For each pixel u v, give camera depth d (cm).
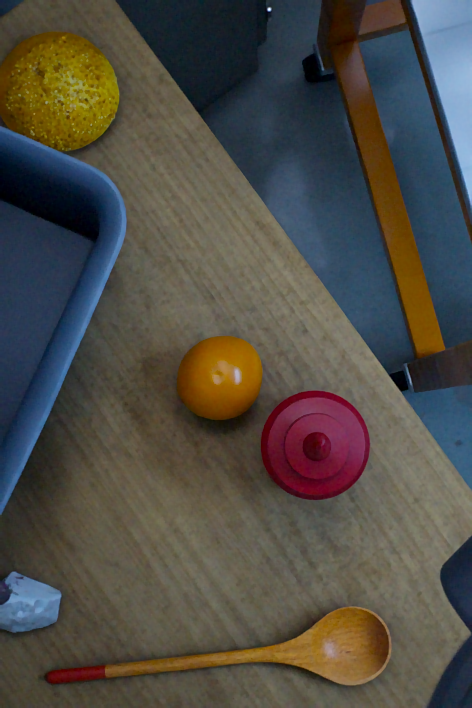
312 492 73.5
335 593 90.1
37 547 90.4
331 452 72.6
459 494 90.1
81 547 90.4
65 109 87.8
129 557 90.3
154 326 90.8
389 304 179.2
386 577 90.0
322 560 90.1
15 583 88.4
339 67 159.5
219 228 90.9
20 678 90.2
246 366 86.0
